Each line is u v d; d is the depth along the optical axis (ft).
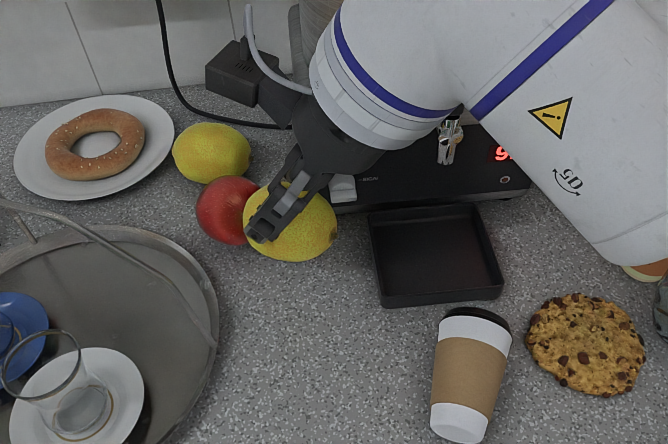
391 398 1.755
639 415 1.696
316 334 1.905
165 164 2.457
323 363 1.837
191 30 2.603
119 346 1.885
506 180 2.107
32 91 2.709
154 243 2.136
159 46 2.637
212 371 1.832
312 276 2.056
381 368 1.819
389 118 1.203
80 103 2.648
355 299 1.988
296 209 1.415
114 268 2.092
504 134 1.063
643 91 0.927
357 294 2.001
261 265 2.095
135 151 2.407
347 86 1.190
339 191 1.981
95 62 2.648
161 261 2.105
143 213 2.279
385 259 2.078
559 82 0.948
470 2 0.962
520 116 1.006
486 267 2.040
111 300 2.003
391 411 1.728
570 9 0.931
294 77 2.042
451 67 1.049
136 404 1.704
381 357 1.844
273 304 1.986
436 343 1.869
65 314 1.972
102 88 2.752
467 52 1.003
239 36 2.659
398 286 2.001
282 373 1.819
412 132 1.253
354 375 1.807
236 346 1.886
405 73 1.106
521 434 1.672
